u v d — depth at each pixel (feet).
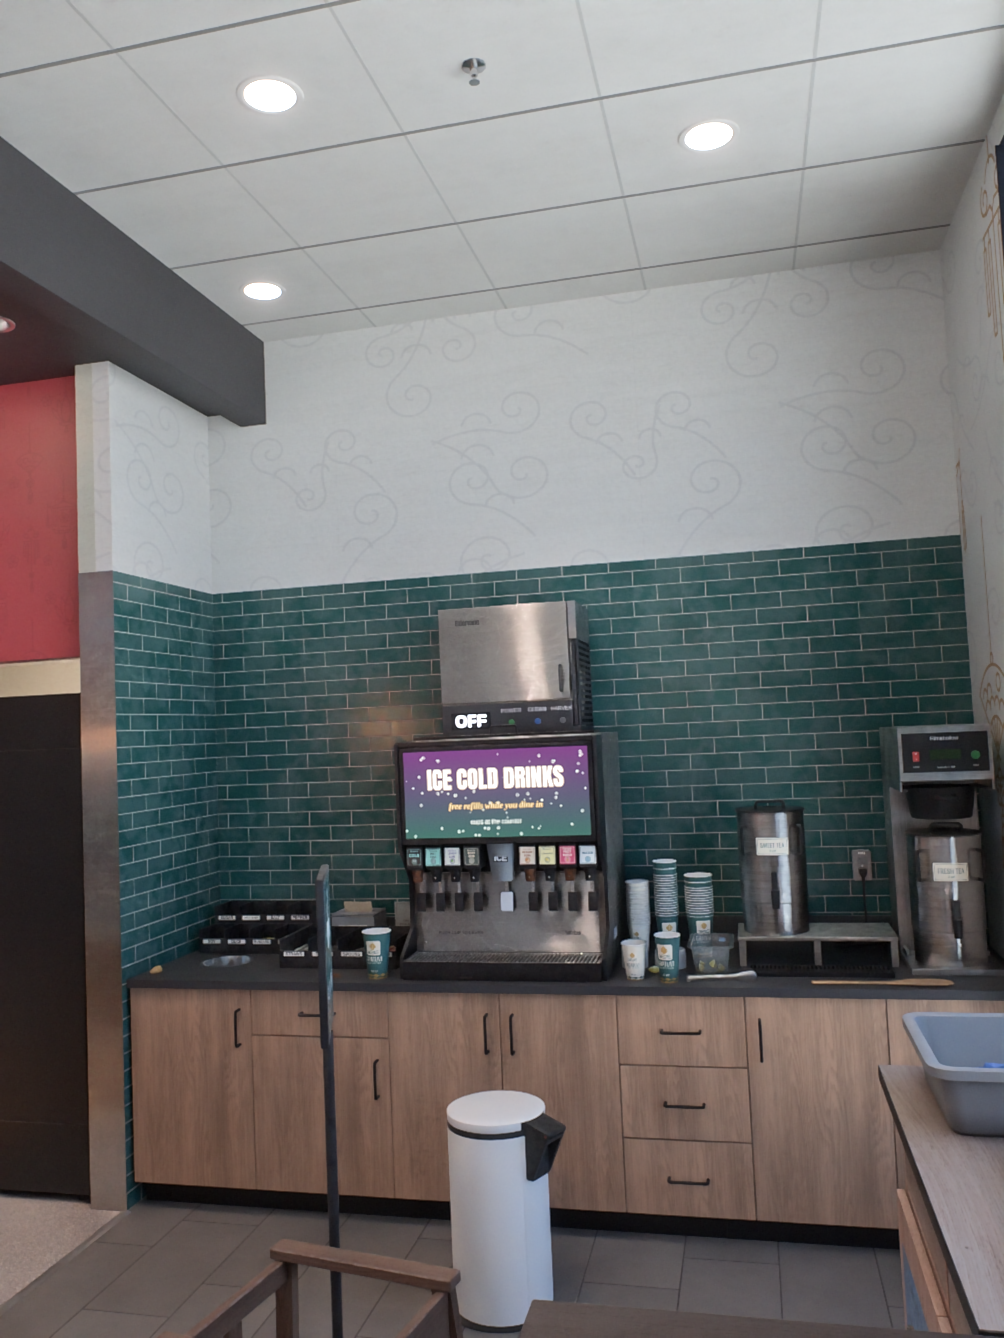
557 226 12.892
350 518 15.745
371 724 15.507
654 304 14.843
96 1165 13.283
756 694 14.254
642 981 12.087
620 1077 11.917
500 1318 10.163
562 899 12.893
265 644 15.963
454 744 12.833
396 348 15.711
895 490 13.969
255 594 16.043
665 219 12.832
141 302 12.858
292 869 15.681
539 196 12.146
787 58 9.797
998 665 12.117
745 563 14.374
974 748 11.740
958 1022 7.176
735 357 14.544
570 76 9.929
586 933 12.805
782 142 11.226
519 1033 12.208
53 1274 11.655
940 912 11.881
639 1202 11.799
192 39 9.172
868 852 13.652
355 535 15.713
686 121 10.757
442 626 14.004
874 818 13.826
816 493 14.203
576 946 12.825
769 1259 11.313
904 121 10.924
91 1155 13.306
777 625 14.235
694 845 14.344
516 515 15.155
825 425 14.219
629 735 14.623
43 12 8.751
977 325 12.163
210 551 16.233
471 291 14.687
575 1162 11.985
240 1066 12.989
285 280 14.074
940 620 13.759
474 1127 10.320
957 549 13.754
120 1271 11.660
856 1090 11.331
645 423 14.788
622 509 14.803
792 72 10.013
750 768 14.223
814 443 14.241
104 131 10.485
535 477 15.117
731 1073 11.639
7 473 14.491
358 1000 12.679
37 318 12.373
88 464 13.825
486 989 12.257
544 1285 10.384
